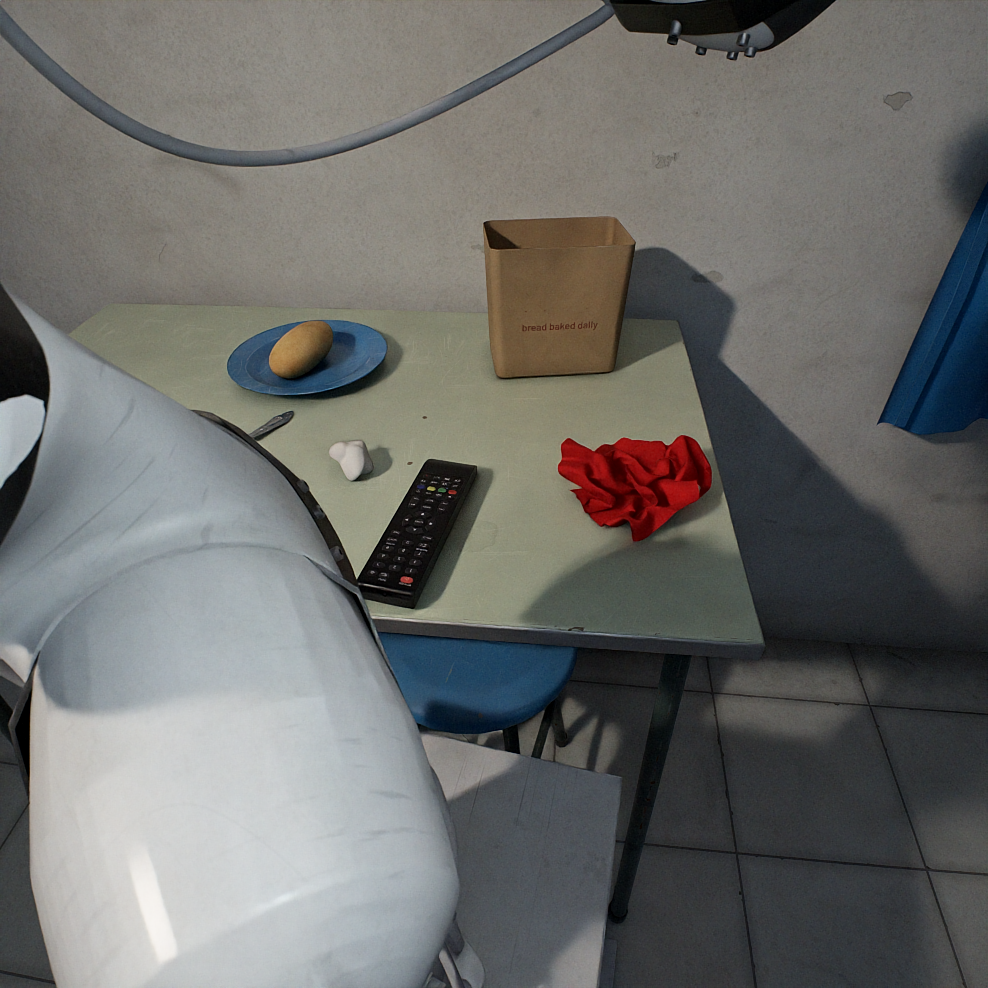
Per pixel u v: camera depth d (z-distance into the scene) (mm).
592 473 631
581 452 634
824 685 1335
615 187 880
